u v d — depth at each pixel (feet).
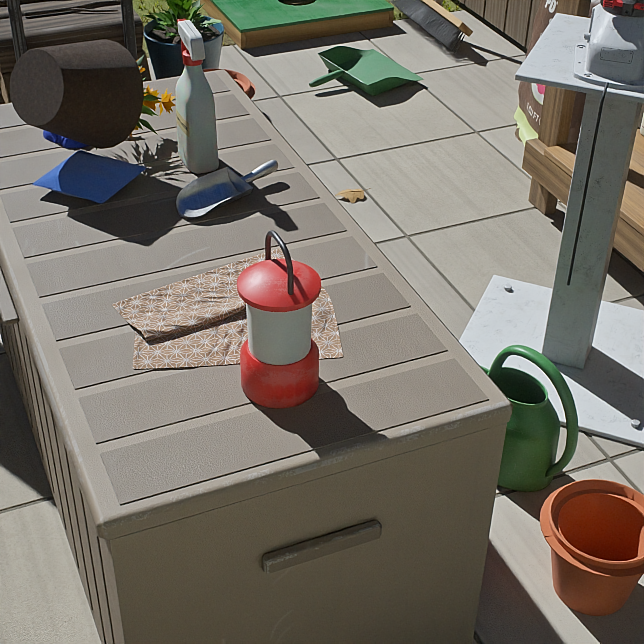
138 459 4.710
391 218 10.035
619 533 6.639
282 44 13.160
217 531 4.781
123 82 6.407
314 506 4.948
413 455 5.026
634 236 8.712
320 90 12.155
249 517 4.814
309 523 5.001
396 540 5.336
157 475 4.635
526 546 6.894
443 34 12.932
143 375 5.170
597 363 8.311
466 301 9.014
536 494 7.257
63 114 6.192
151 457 4.721
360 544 5.240
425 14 13.428
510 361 8.312
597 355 8.389
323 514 5.005
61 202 6.406
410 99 12.012
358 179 10.579
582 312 7.967
